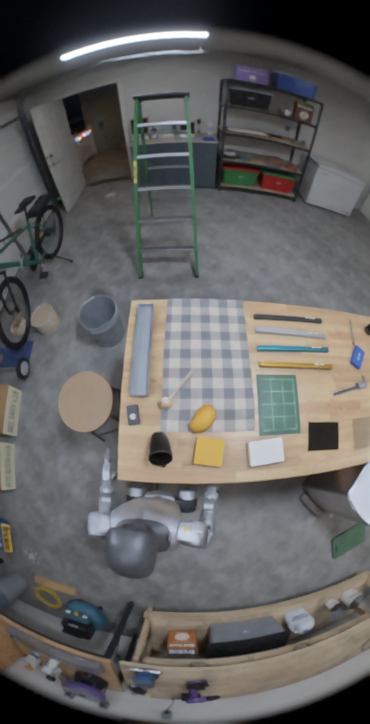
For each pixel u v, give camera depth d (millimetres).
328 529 1437
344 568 1273
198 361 950
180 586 1335
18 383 1850
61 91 812
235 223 2424
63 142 1719
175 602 1276
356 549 1328
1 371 1889
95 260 2257
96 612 1074
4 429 1531
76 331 1991
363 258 2348
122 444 856
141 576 359
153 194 2670
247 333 987
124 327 1991
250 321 1005
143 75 905
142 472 825
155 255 2247
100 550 1430
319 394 904
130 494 953
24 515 1481
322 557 1351
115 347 1936
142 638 790
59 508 1529
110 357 1910
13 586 1024
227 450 847
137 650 642
